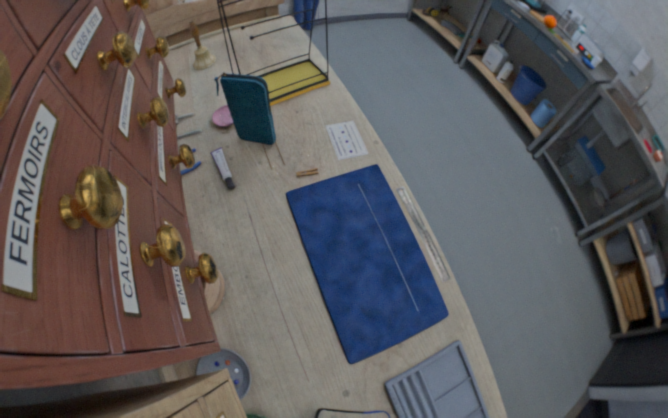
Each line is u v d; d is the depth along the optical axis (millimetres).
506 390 1035
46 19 77
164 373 360
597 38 932
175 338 174
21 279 57
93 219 95
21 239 63
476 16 1602
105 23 163
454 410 367
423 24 2430
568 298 1228
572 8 988
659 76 525
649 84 592
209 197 544
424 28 2387
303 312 456
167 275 206
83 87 129
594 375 934
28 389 111
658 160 639
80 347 78
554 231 1432
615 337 989
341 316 447
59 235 89
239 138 608
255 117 515
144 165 225
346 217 523
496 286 1293
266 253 499
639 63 637
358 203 535
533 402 973
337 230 512
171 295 199
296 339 436
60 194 96
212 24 864
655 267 694
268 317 451
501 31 1806
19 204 65
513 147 1720
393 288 467
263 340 434
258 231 516
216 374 216
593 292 1224
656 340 572
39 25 72
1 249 50
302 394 395
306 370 414
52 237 84
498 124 1811
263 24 838
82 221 109
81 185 90
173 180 306
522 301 1247
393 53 2112
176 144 362
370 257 491
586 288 1243
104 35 162
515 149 1713
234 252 498
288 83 674
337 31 2243
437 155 1646
